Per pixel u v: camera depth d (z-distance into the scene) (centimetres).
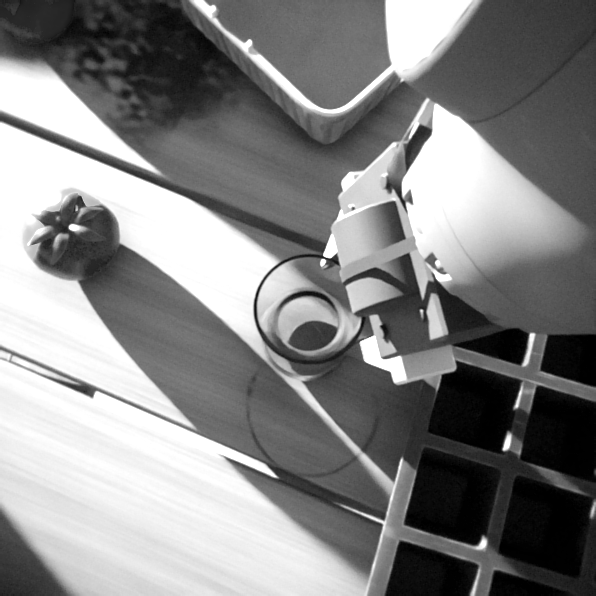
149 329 48.3
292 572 45.1
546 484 42.2
